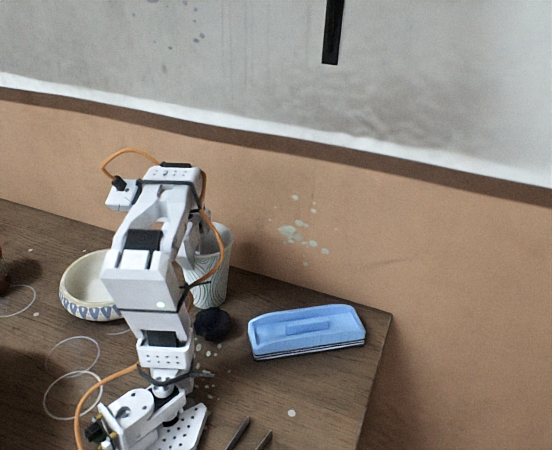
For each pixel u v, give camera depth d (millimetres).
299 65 529
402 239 598
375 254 628
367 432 846
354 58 501
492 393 677
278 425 523
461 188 531
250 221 686
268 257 710
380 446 853
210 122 620
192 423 507
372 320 656
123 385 563
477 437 738
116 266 367
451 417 738
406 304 652
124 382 567
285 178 620
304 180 610
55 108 721
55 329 635
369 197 585
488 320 612
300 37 512
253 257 723
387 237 606
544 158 479
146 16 574
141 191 464
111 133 702
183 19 556
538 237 526
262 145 607
